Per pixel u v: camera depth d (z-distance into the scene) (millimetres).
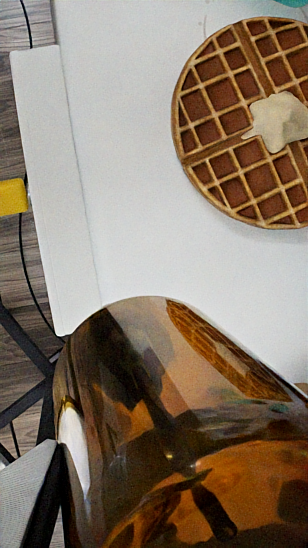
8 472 72
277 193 450
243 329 474
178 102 431
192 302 466
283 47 440
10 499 66
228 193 448
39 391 1134
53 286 468
